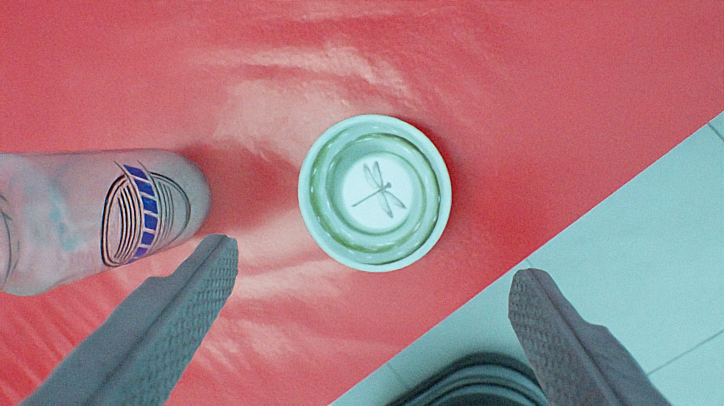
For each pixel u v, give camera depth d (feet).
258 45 1.043
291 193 1.072
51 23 1.205
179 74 1.114
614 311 3.066
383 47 0.961
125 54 1.152
